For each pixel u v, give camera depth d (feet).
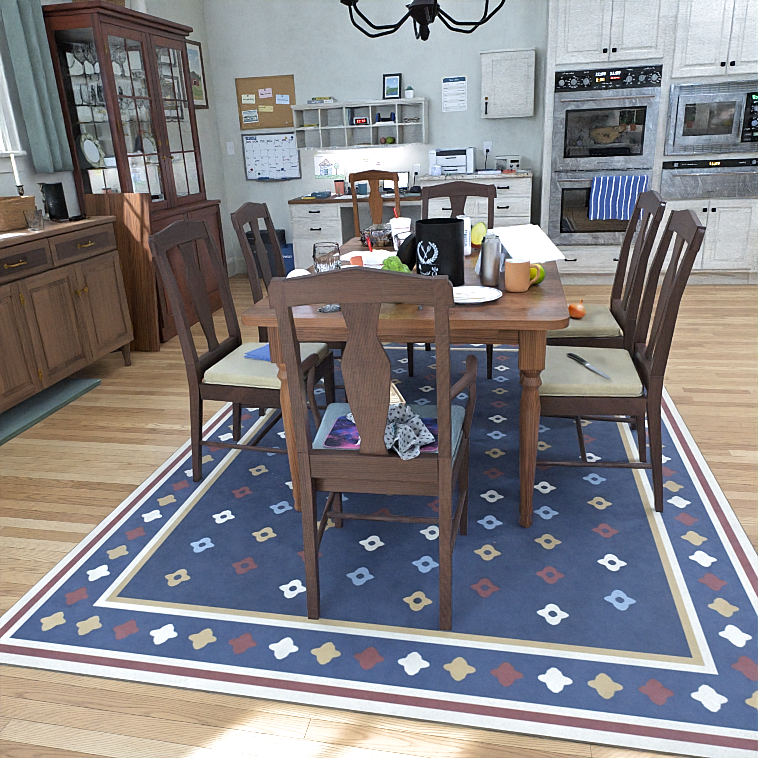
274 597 6.376
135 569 6.898
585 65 16.046
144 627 6.065
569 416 8.634
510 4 17.652
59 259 10.981
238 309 17.275
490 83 17.767
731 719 4.854
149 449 9.626
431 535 7.229
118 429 10.354
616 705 5.017
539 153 18.800
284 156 20.239
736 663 5.346
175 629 6.022
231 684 5.384
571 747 4.718
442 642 5.715
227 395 7.987
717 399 10.374
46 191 11.756
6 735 5.038
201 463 8.582
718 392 10.634
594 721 4.892
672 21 15.377
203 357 8.281
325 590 6.439
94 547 7.311
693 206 16.597
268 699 5.223
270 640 5.834
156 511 7.964
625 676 5.274
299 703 5.172
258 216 10.254
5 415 10.861
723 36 15.222
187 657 5.688
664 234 7.539
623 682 5.219
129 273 13.843
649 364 7.307
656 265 7.670
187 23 18.352
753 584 6.234
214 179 20.243
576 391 7.125
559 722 4.898
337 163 20.031
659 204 8.349
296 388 5.363
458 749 4.745
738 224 16.540
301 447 5.610
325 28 18.774
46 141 12.462
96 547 7.309
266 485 8.435
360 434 5.493
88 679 5.529
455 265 7.408
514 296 6.930
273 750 4.807
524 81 17.568
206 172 19.712
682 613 5.913
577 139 18.053
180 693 5.343
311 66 19.207
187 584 6.625
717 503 7.563
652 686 5.169
